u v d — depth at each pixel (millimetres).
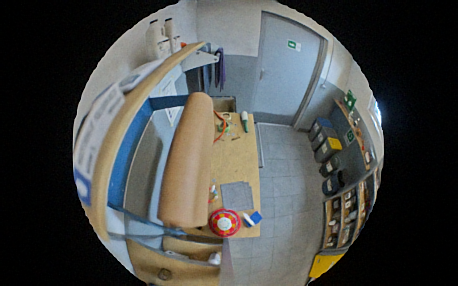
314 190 1593
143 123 465
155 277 137
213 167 863
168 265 198
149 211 486
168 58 319
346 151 1294
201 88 1038
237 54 1121
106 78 151
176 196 248
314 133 1911
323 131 1611
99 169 94
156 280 124
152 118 546
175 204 238
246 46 1011
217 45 974
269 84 1570
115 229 191
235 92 1631
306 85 1437
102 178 91
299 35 717
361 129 847
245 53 1100
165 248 475
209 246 520
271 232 1313
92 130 87
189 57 695
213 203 734
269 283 754
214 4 407
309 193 1575
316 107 1641
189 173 290
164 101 496
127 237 211
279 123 2260
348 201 910
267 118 2178
